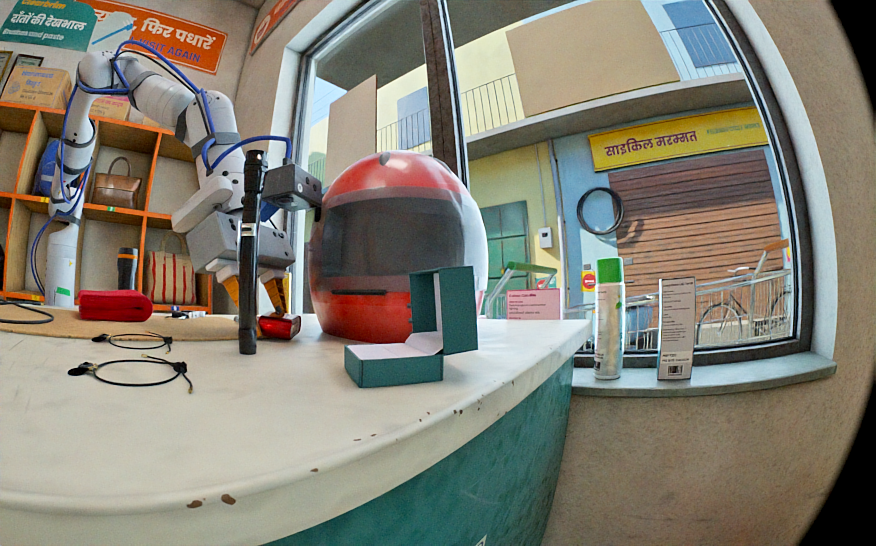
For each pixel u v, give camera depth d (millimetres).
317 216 392
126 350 191
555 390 358
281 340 327
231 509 61
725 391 242
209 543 53
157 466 63
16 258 893
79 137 432
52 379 94
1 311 184
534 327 407
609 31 531
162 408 105
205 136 364
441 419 127
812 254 175
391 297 311
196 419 103
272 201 339
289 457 85
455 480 183
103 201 1259
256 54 1940
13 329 140
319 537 107
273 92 1541
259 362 217
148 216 1358
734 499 160
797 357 167
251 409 124
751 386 206
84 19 1184
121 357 169
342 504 85
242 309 242
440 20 900
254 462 79
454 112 853
